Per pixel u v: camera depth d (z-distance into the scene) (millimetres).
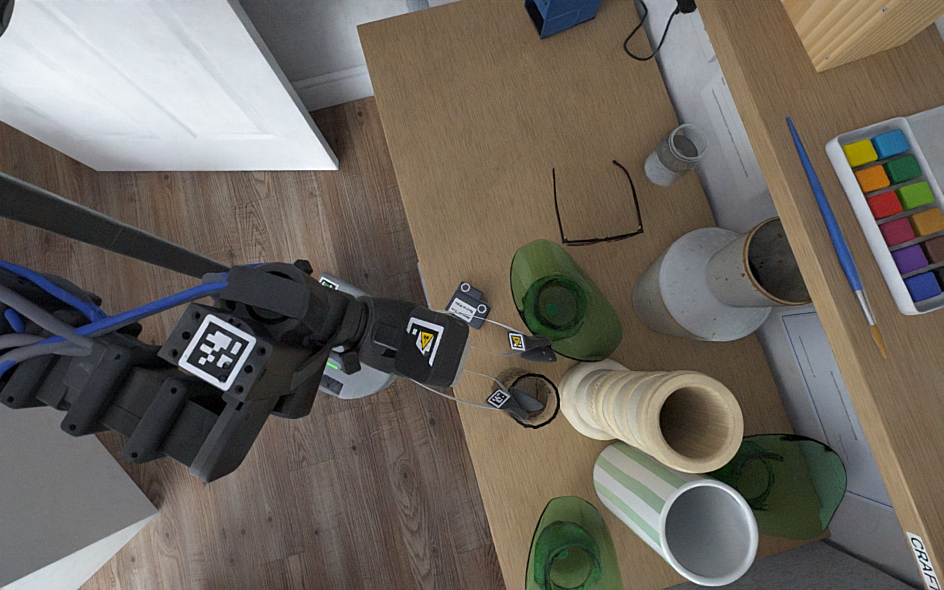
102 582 1371
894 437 367
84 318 244
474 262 784
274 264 262
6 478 1104
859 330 380
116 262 1518
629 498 572
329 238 1538
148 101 1150
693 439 453
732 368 761
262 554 1387
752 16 423
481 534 1402
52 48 955
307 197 1559
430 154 813
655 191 807
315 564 1384
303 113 1229
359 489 1418
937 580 356
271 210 1551
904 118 392
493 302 774
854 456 658
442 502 1415
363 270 1523
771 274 564
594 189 806
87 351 234
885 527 639
